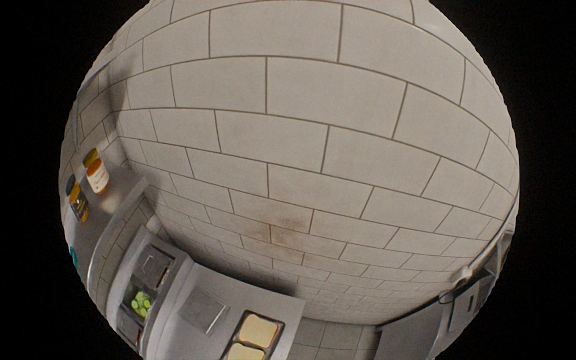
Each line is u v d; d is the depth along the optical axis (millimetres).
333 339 1166
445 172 290
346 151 332
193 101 341
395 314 927
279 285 868
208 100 332
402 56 200
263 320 554
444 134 249
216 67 284
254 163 405
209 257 886
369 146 312
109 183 372
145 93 349
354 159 337
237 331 538
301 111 307
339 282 686
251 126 349
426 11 115
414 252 462
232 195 495
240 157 405
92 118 329
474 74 147
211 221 622
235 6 200
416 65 200
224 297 636
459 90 188
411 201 357
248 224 564
